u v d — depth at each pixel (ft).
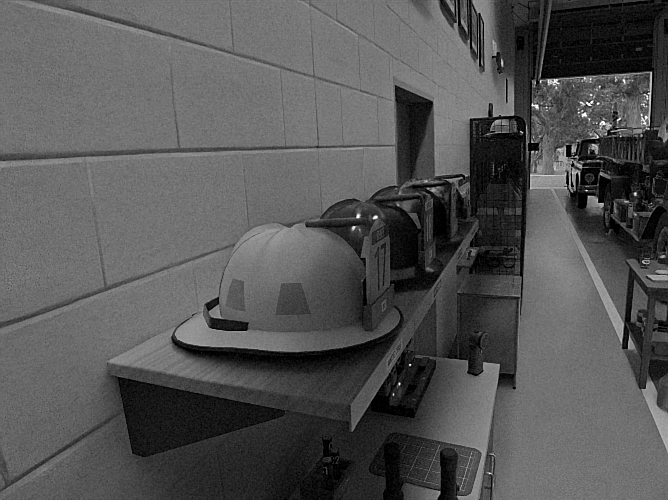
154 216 2.577
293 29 3.989
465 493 3.985
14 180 1.835
